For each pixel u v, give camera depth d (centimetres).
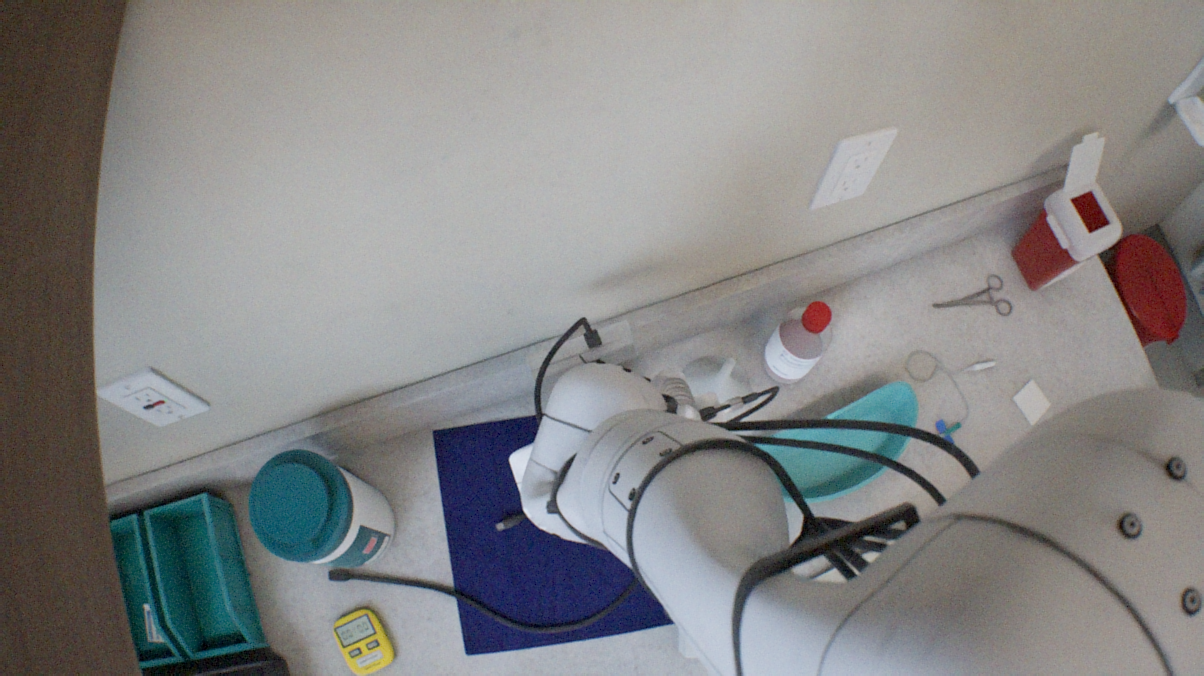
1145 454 9.4
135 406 54.0
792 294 85.3
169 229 37.4
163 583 67.3
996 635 7.9
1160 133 89.5
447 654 72.2
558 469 37.5
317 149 37.2
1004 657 7.6
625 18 36.6
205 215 37.9
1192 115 73.7
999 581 8.7
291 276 47.6
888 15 42.9
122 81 26.4
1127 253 143.3
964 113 60.3
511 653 72.3
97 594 11.9
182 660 66.5
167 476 69.6
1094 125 75.1
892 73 50.1
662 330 80.1
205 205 37.1
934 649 8.4
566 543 77.1
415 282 55.2
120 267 38.1
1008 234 92.1
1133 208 135.7
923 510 77.5
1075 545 8.5
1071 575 8.1
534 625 73.5
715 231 66.2
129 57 25.4
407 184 43.6
